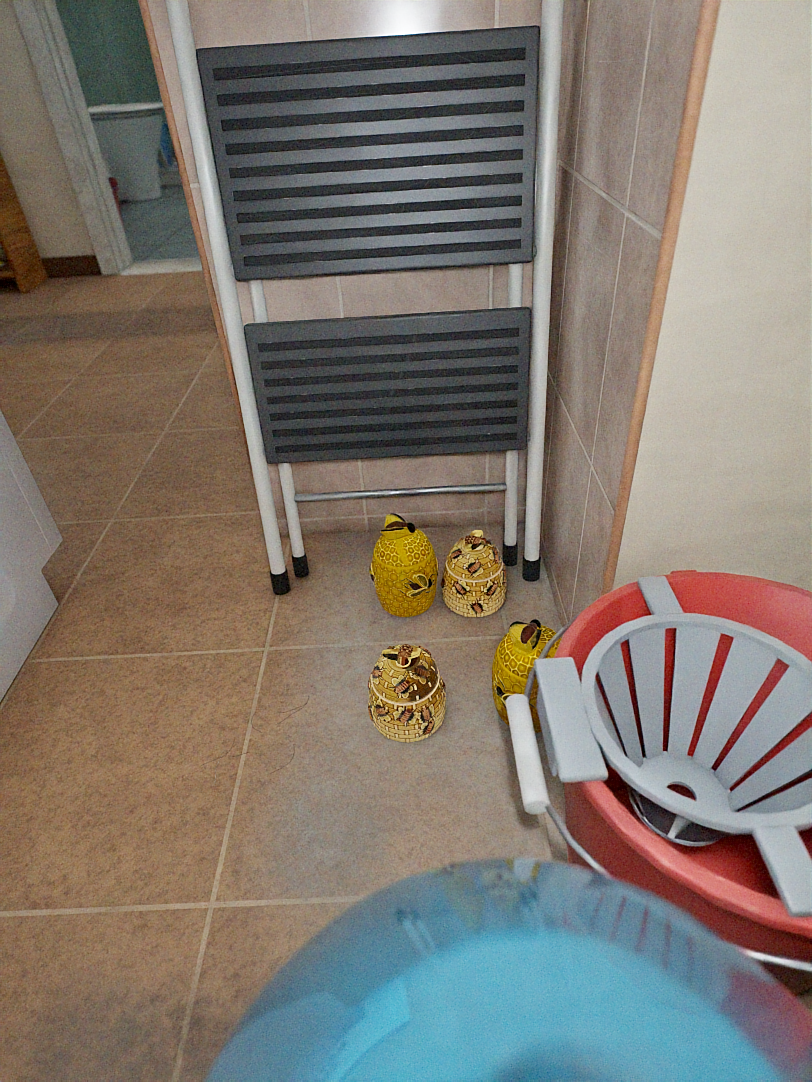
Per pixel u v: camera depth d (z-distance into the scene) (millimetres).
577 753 422
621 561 648
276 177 703
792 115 420
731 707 514
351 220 723
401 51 651
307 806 703
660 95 460
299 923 609
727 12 387
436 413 830
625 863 431
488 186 709
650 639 515
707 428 558
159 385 1628
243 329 802
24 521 913
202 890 638
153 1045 540
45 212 2366
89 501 1215
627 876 439
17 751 780
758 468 584
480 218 723
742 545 638
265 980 573
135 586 1012
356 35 690
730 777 515
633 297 538
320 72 657
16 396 1622
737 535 631
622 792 692
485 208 719
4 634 856
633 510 610
